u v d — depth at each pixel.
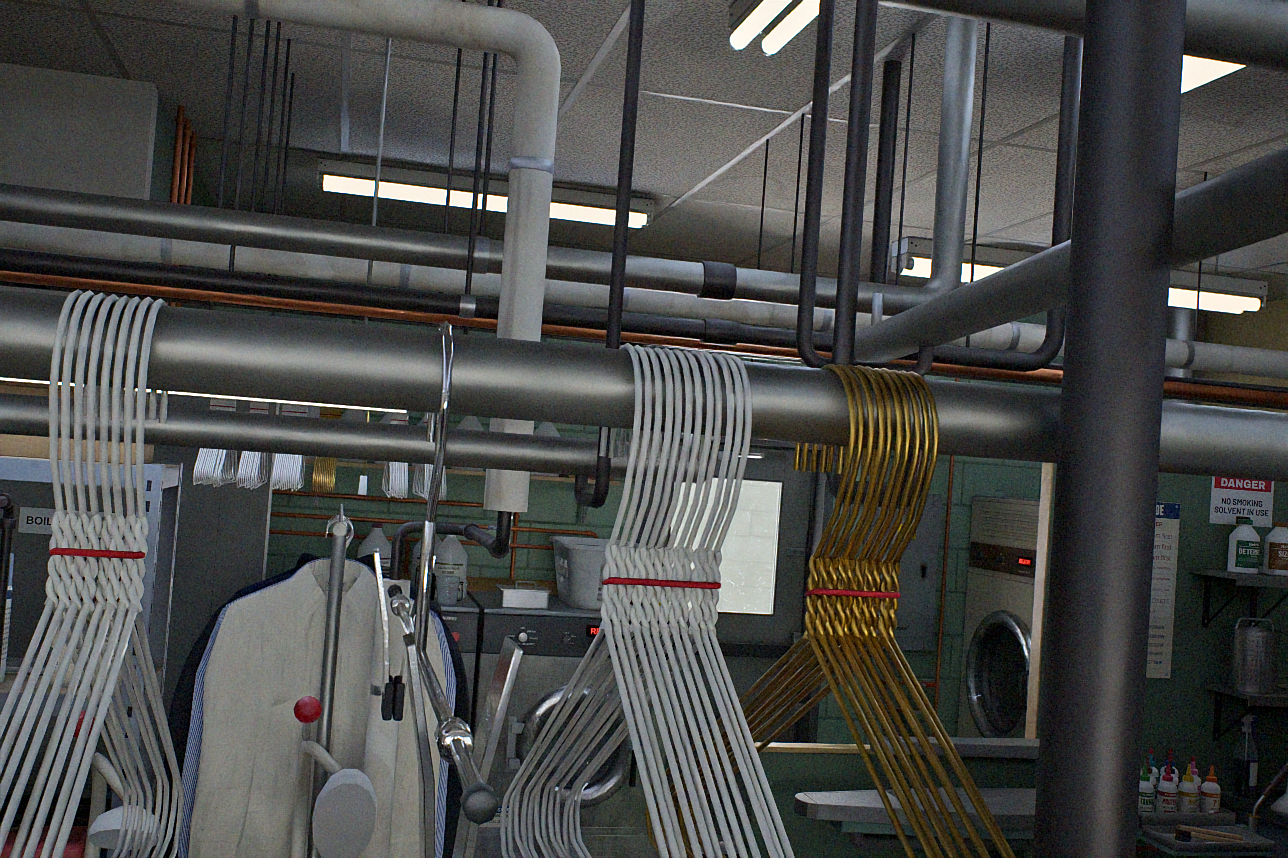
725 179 4.389
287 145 3.500
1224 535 4.457
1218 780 4.437
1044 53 2.924
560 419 0.425
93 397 0.373
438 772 2.554
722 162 4.156
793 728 6.622
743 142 3.891
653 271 2.286
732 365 0.429
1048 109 3.341
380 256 2.188
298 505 5.909
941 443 0.453
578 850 0.608
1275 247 4.833
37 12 3.158
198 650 2.598
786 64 3.134
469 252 2.086
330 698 2.450
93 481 0.385
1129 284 0.425
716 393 0.420
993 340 2.862
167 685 3.513
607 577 0.431
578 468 0.908
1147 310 0.424
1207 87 3.076
